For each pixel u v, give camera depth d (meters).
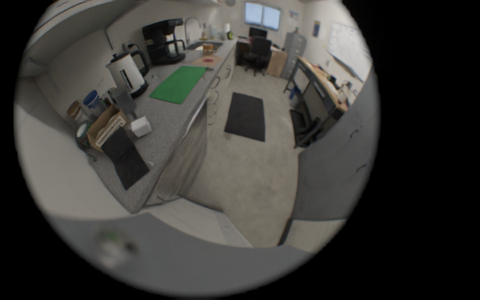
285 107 1.504
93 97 0.331
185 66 0.642
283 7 1.036
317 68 0.751
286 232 0.307
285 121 1.317
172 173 0.368
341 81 0.388
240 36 2.316
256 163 1.010
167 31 0.534
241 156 1.095
